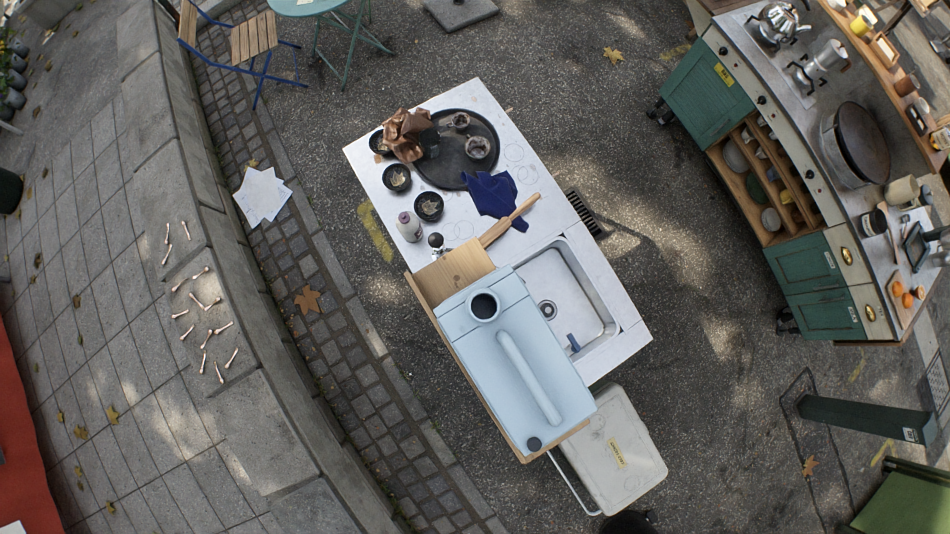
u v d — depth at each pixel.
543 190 1.255
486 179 1.226
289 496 1.374
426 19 2.271
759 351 1.961
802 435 1.873
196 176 1.720
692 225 2.071
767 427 1.888
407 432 1.901
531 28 2.263
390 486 1.855
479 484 1.859
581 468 1.480
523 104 2.170
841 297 1.314
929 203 1.046
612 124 2.158
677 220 2.074
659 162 2.127
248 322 1.593
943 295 2.016
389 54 2.224
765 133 1.469
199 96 2.207
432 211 1.230
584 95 2.186
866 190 1.154
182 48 2.174
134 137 1.625
